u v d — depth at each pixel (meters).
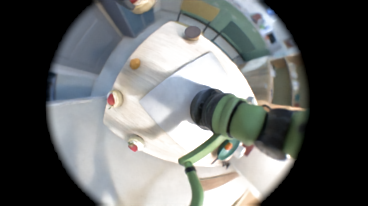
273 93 0.377
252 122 0.077
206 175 0.310
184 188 0.172
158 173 0.231
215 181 0.231
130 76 0.252
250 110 0.089
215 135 0.169
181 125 0.291
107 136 0.234
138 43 0.842
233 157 0.603
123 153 0.227
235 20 0.390
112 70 0.822
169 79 0.266
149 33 0.840
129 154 0.249
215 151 0.365
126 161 0.196
